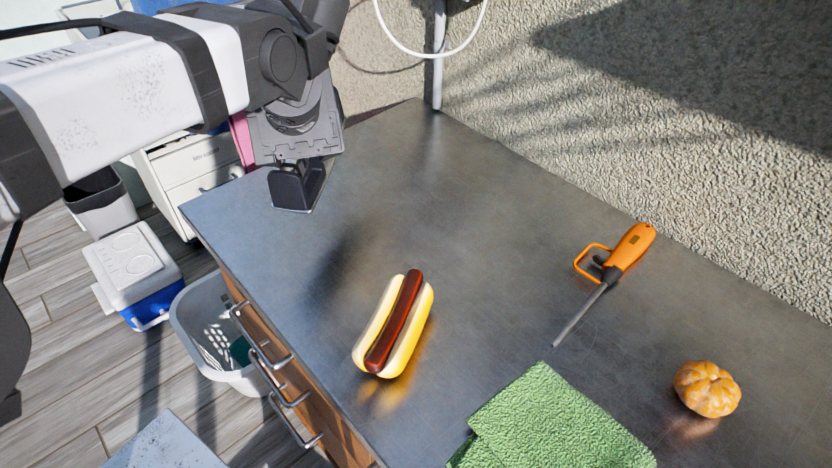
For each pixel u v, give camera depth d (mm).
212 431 1303
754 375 549
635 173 705
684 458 485
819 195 544
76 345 1499
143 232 1587
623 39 626
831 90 493
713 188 629
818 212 553
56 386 1401
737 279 649
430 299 582
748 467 479
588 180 776
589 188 782
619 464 455
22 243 1816
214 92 297
